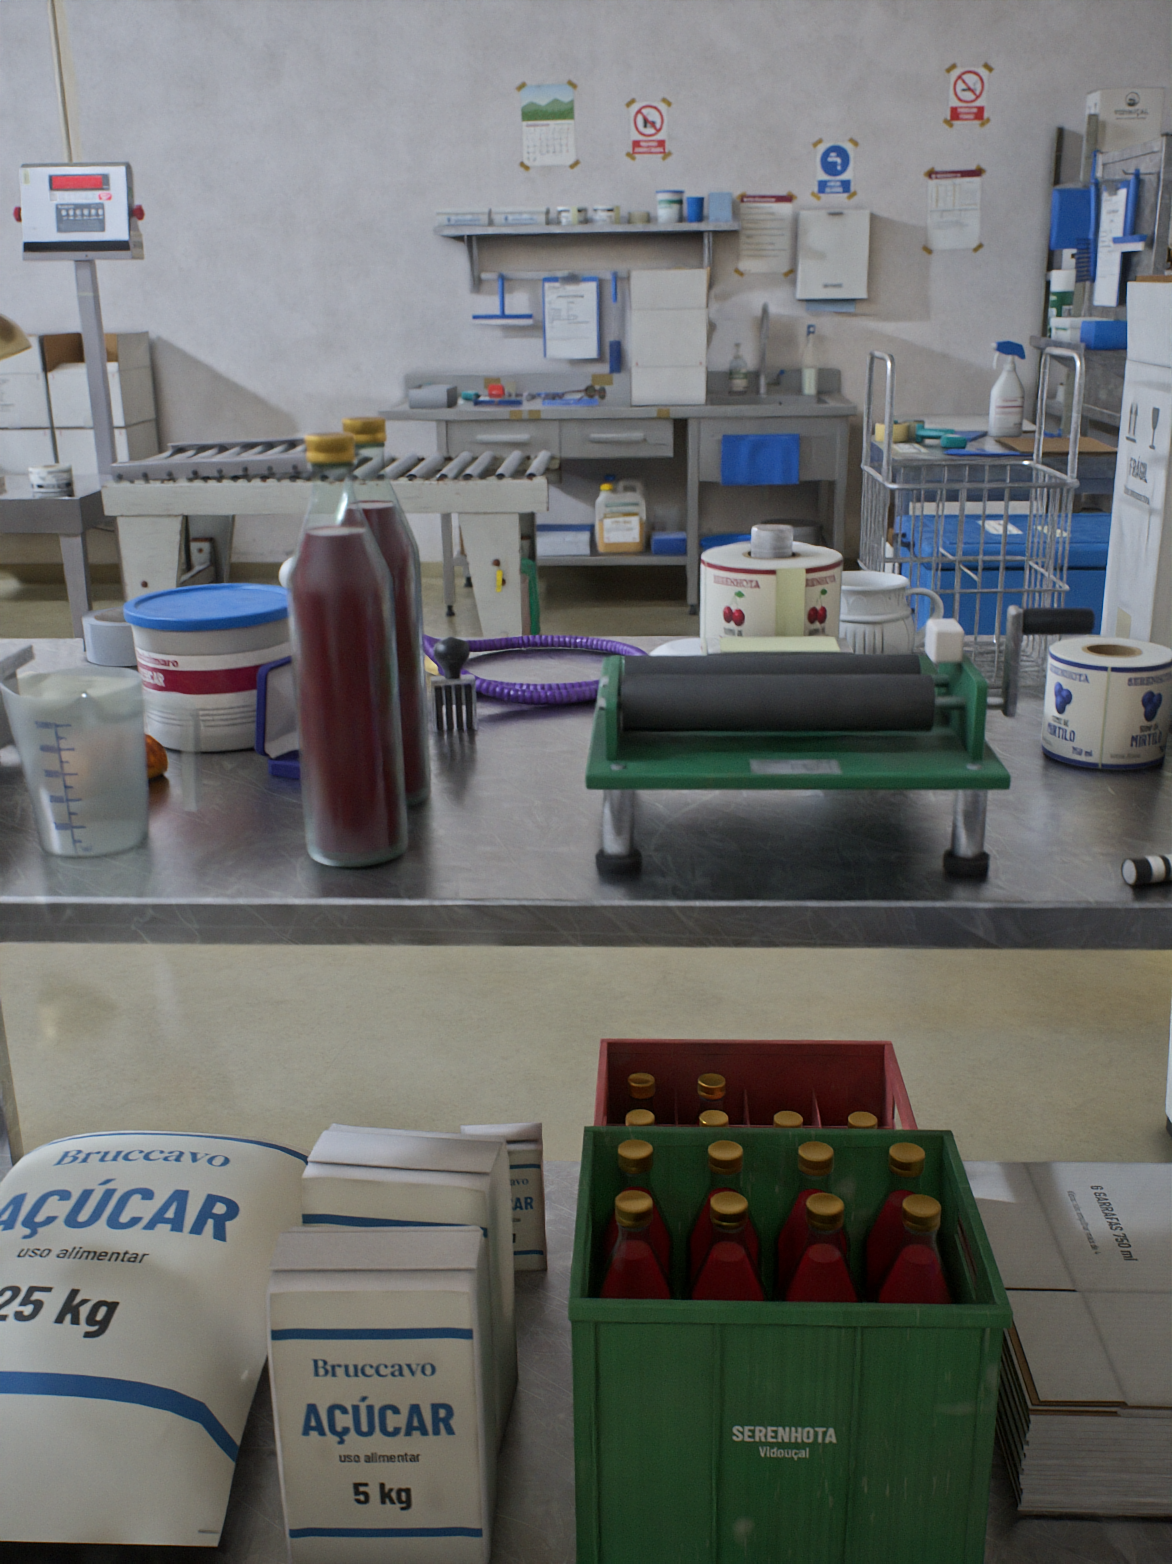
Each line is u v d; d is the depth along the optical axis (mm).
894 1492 1243
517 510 4277
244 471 4293
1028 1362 1382
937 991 2798
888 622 1341
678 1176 1444
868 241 5963
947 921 990
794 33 5847
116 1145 1707
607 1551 1276
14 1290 1452
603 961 2940
